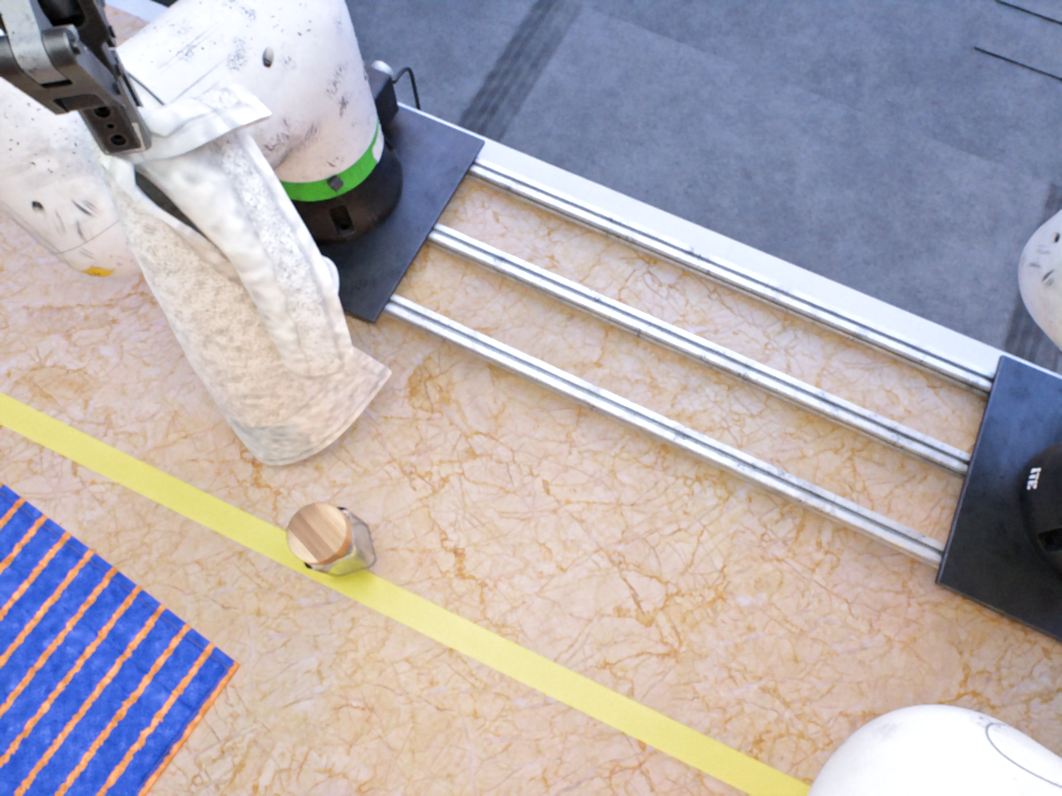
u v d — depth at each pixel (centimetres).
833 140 192.8
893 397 72.6
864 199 186.7
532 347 74.1
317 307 44.2
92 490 68.8
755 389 72.8
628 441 70.9
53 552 66.4
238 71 52.7
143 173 35.5
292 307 43.1
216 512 68.2
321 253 74.5
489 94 196.7
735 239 182.4
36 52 22.6
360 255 74.5
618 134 192.8
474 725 62.3
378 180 72.2
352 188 69.6
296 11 54.1
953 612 65.8
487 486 69.3
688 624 65.2
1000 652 64.6
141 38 52.1
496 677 63.6
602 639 64.7
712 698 63.2
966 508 66.3
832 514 66.7
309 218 71.6
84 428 70.8
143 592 65.3
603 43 203.1
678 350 73.2
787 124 194.4
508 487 69.2
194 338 47.6
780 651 64.5
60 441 70.3
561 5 207.6
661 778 61.1
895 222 184.5
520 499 68.9
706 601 65.9
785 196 186.8
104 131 30.6
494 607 65.6
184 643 63.9
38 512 67.7
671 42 203.5
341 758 61.3
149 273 41.6
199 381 72.5
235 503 68.5
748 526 68.2
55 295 75.6
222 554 66.9
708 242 78.7
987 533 65.5
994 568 64.5
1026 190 188.1
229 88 36.6
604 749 61.8
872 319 75.8
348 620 65.1
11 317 74.7
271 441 63.2
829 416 71.0
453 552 67.2
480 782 60.8
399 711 62.6
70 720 61.8
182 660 63.5
